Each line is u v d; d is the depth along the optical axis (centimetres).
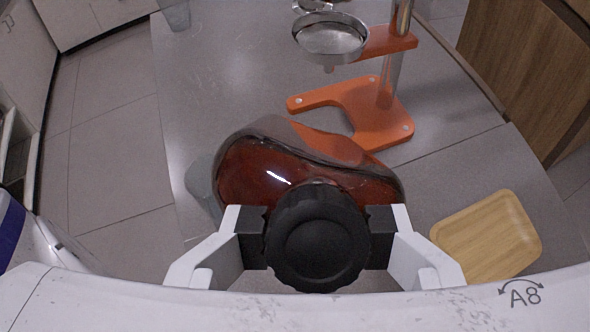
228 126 66.4
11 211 26.6
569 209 140.6
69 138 189.4
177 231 153.1
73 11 204.1
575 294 6.1
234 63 76.0
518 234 49.7
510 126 62.3
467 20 163.2
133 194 164.8
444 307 6.8
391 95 60.2
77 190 168.5
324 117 65.9
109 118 194.3
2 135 144.1
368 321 6.8
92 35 229.5
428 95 67.6
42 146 188.6
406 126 61.3
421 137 62.2
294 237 9.7
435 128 63.1
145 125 188.2
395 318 6.8
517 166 57.3
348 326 6.7
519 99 148.6
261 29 82.2
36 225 29.6
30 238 27.6
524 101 145.3
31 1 182.0
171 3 238.0
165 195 163.4
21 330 6.1
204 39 82.0
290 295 7.7
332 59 43.5
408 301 7.2
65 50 227.3
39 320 6.5
